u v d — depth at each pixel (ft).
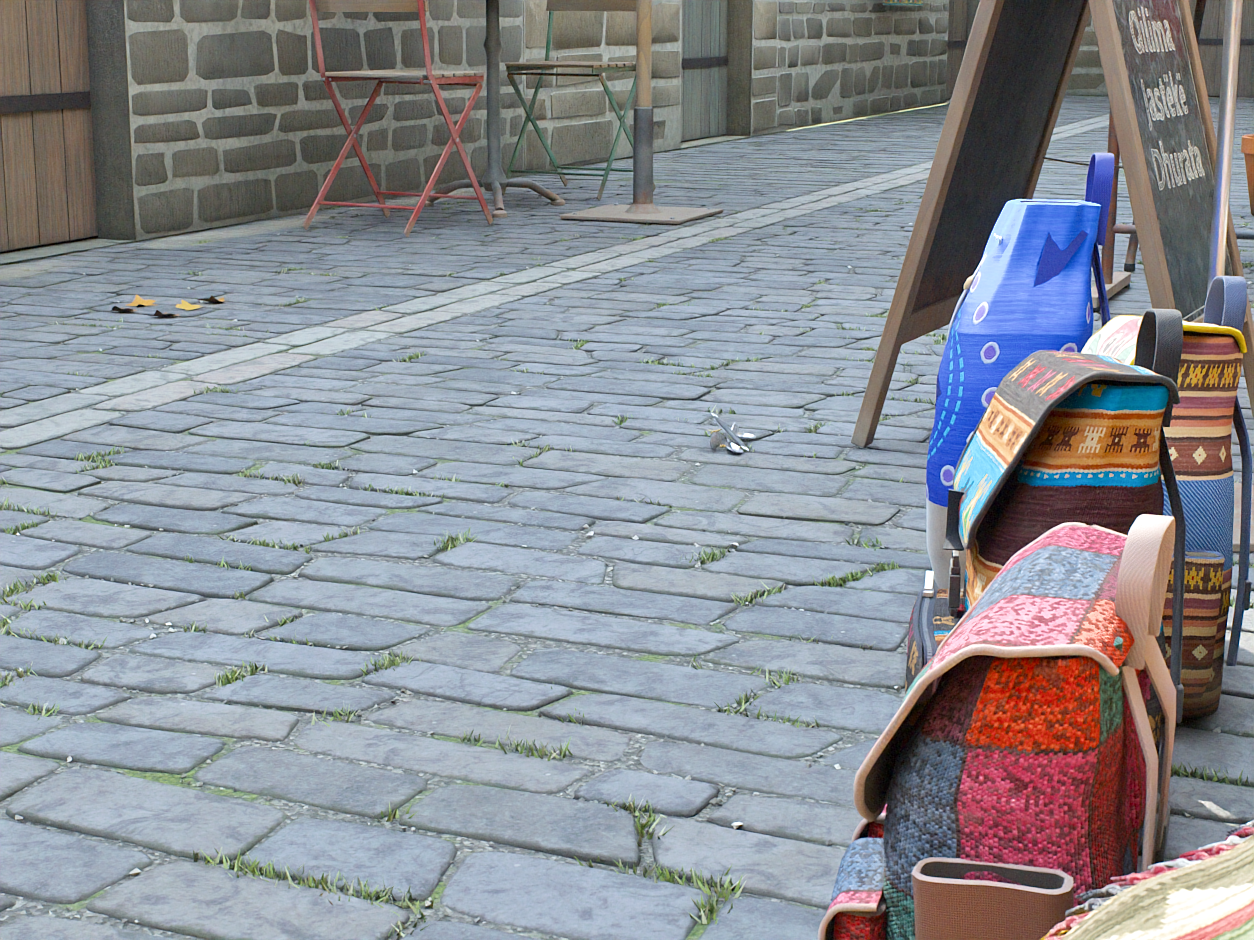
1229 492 6.088
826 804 5.575
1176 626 5.202
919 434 10.435
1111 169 7.245
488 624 7.197
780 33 35.194
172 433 10.396
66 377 11.930
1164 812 4.427
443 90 24.090
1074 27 10.788
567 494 9.166
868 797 4.100
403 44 23.101
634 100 29.454
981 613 4.106
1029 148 10.868
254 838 5.348
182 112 19.313
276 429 10.476
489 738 6.098
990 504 5.124
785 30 35.419
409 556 8.091
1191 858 3.621
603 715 6.267
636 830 5.401
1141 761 4.301
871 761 3.977
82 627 7.147
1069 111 43.438
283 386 11.718
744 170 27.388
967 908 3.821
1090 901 3.462
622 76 28.983
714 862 5.197
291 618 7.275
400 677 6.613
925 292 10.089
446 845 5.290
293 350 12.911
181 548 8.180
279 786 5.695
